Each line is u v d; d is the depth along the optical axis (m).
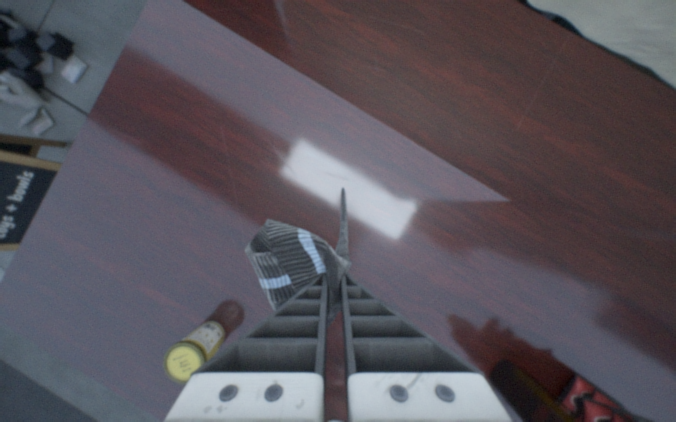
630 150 0.568
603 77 0.565
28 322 0.630
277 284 0.143
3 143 1.160
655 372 0.582
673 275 0.573
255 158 0.598
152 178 0.608
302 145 0.593
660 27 0.485
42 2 1.463
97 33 1.458
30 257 0.625
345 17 0.580
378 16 0.577
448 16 0.572
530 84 0.571
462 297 0.591
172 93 0.599
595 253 0.578
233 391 0.064
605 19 0.516
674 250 0.571
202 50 0.594
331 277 0.123
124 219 0.613
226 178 0.602
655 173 0.568
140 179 0.609
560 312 0.585
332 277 0.123
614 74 0.564
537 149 0.575
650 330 0.579
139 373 0.625
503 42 0.570
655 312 0.577
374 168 0.589
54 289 0.625
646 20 0.486
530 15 0.566
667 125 0.563
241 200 0.602
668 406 0.583
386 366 0.083
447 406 0.060
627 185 0.570
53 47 1.380
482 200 0.583
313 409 0.060
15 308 0.630
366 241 0.595
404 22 0.576
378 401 0.061
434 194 0.586
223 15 0.589
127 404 1.525
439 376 0.068
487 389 0.064
